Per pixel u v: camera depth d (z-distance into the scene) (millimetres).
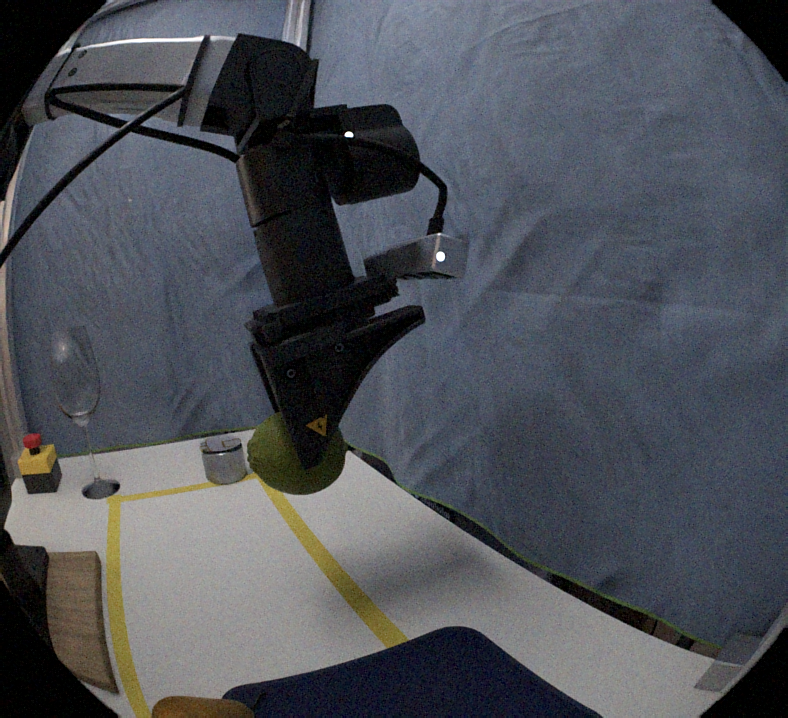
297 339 246
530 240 331
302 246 266
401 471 538
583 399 313
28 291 510
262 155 249
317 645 272
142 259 626
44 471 434
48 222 511
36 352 533
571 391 321
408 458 522
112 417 634
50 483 440
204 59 206
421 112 425
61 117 465
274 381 245
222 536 419
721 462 217
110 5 362
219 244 701
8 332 463
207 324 715
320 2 623
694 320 231
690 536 236
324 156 293
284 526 449
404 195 464
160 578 327
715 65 157
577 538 326
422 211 449
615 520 294
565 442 329
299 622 298
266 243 268
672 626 236
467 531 583
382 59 460
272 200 257
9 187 406
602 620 273
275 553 397
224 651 249
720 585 202
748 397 198
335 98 592
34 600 175
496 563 375
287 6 637
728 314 208
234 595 323
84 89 160
